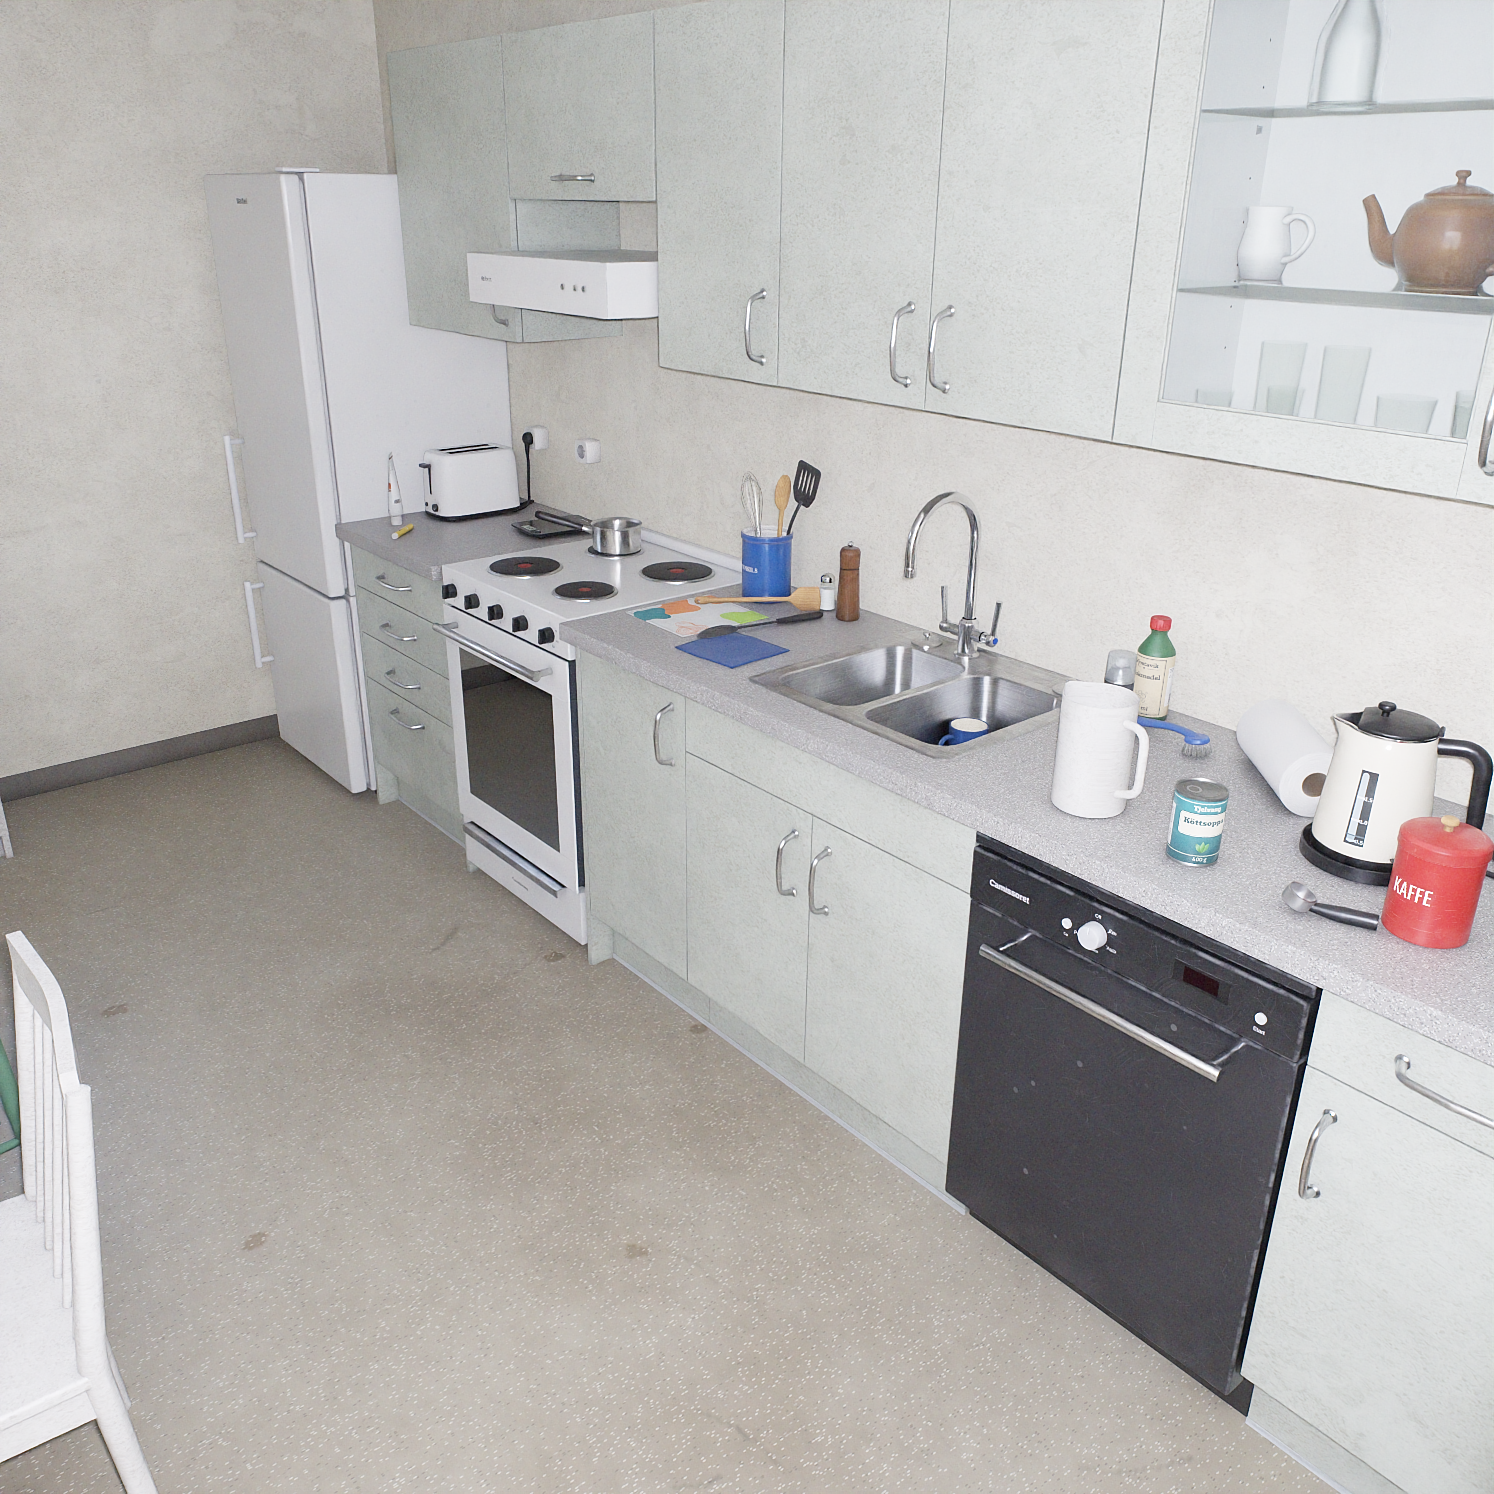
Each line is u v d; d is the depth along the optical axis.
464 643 3.235
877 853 2.343
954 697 2.614
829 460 3.029
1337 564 2.159
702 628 2.904
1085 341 2.045
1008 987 2.151
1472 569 1.998
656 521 3.618
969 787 2.138
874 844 2.343
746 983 2.774
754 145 2.502
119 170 3.815
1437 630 2.061
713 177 2.613
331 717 4.105
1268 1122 1.820
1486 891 1.832
